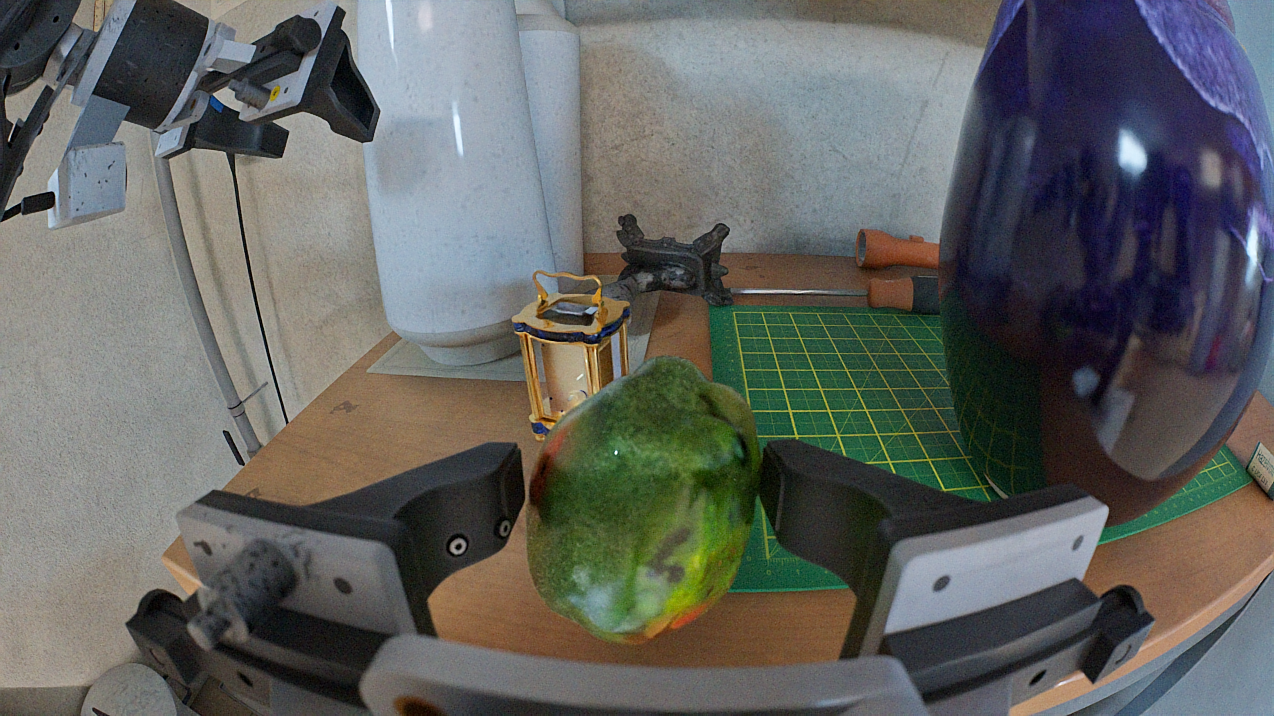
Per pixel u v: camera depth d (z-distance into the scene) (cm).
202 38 12.2
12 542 30.2
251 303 79.6
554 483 11.1
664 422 10.2
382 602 5.3
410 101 26.7
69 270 51.0
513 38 29.5
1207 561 10.2
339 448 28.2
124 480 64.2
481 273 32.1
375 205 30.8
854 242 57.9
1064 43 9.6
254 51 13.2
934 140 49.7
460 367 37.2
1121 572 13.2
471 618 17.6
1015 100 12.4
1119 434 10.7
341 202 66.8
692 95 53.4
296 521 5.8
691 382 11.1
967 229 16.3
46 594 35.3
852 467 10.1
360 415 31.7
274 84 13.8
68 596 41.2
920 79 46.7
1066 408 12.5
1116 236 9.5
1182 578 10.6
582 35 51.8
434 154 28.3
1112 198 9.3
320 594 5.3
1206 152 5.8
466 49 26.6
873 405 28.6
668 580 10.1
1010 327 14.3
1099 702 41.9
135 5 8.4
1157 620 9.8
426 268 31.2
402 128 27.5
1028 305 13.2
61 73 8.1
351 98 18.9
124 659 50.2
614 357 27.0
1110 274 9.9
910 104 48.5
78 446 52.9
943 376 30.7
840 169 54.2
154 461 73.4
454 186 29.4
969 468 22.2
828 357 34.6
